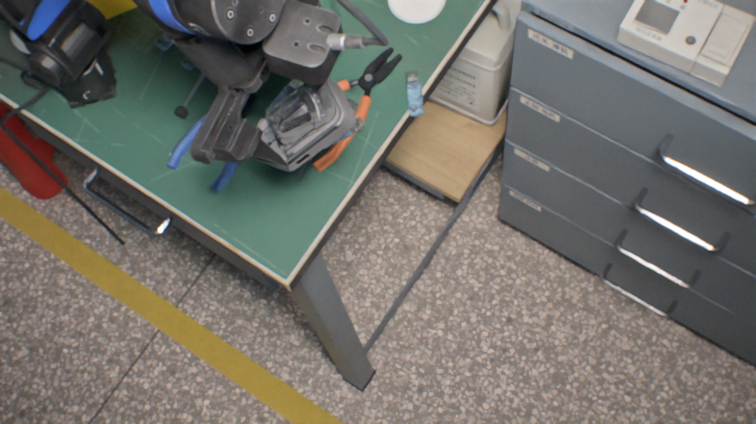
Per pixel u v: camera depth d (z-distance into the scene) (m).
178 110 0.978
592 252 1.515
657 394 1.566
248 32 0.583
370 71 0.982
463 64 1.427
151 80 1.015
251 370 1.644
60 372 1.675
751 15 1.013
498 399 1.587
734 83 0.983
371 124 0.969
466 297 1.661
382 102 0.978
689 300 1.441
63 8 0.869
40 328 1.712
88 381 1.664
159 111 0.999
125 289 1.725
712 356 1.582
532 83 1.160
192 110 0.995
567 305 1.639
